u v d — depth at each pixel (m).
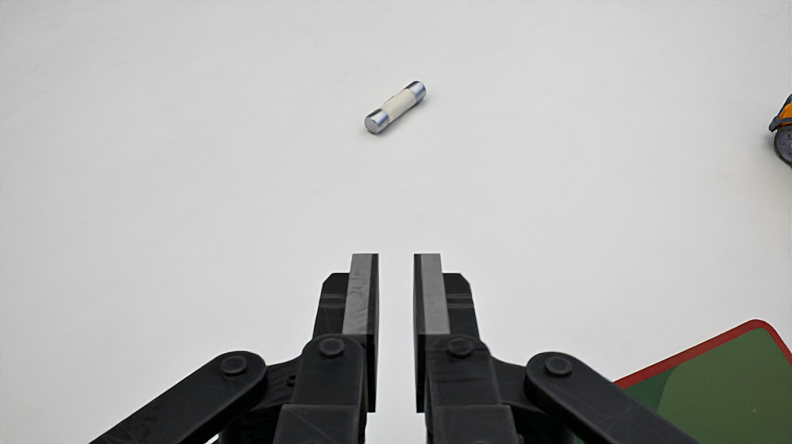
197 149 0.307
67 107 0.328
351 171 0.298
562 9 0.385
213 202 0.286
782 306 0.251
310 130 0.315
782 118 0.297
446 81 0.339
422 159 0.303
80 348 0.239
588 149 0.308
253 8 0.383
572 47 0.360
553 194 0.290
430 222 0.279
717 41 0.369
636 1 0.394
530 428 0.115
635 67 0.350
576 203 0.286
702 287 0.258
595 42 0.364
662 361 0.234
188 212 0.282
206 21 0.375
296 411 0.100
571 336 0.244
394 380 0.233
